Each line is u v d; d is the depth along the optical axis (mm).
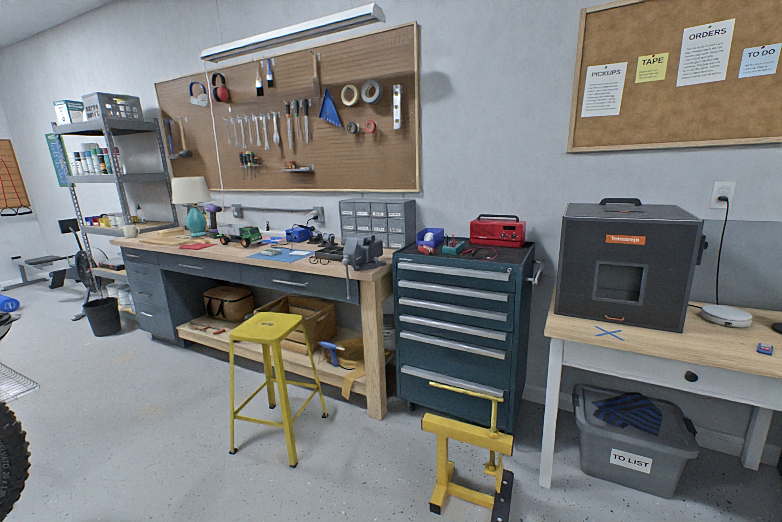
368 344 1906
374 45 2029
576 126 1678
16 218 4657
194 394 2313
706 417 1736
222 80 2561
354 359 2211
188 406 2200
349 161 2294
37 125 4179
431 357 1826
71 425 2086
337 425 1987
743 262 1502
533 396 2109
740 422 1677
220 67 2603
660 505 1482
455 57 1865
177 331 2817
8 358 2878
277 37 1881
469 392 1396
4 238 4579
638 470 1514
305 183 2508
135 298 2944
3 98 4404
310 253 2110
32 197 4733
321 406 2147
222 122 2742
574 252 1412
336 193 2434
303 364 2202
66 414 2182
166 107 3004
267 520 1478
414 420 2001
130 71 3147
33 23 3443
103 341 3090
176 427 2027
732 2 1356
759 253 1478
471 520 1444
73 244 4518
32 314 3752
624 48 1530
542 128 1757
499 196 1932
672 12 1436
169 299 2739
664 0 1439
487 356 1676
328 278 1900
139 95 3172
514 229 1795
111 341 3083
